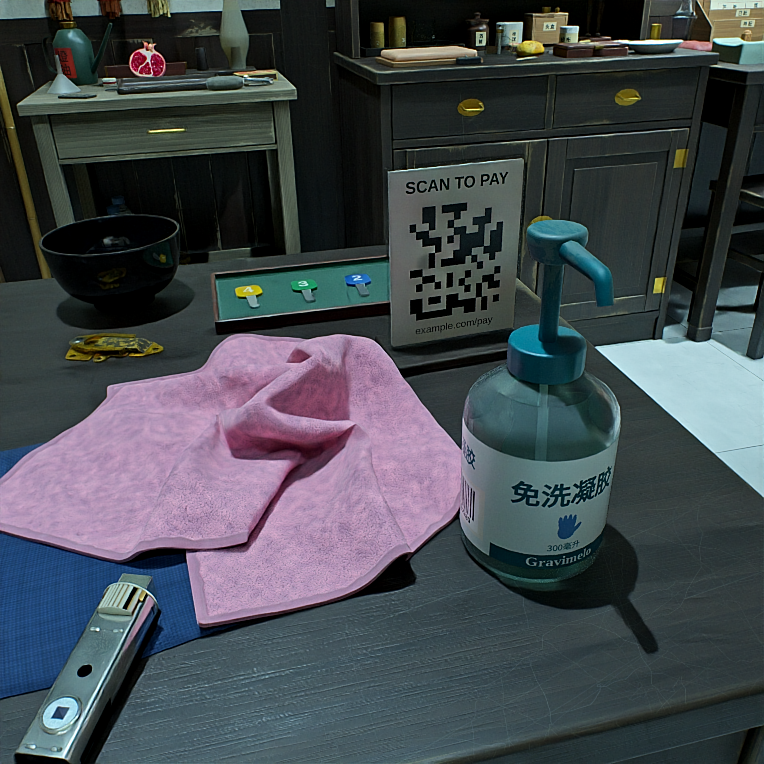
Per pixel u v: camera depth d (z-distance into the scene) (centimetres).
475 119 187.7
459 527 38.9
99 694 28.4
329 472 41.2
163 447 44.7
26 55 210.2
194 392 48.6
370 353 47.2
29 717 29.5
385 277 70.3
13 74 211.6
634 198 208.1
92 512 40.4
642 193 208.0
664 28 248.5
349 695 30.0
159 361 57.0
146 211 237.7
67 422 49.4
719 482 41.7
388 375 46.8
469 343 56.5
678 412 195.4
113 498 41.4
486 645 32.0
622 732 28.9
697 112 200.7
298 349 45.7
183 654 32.0
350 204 238.7
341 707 29.5
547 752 28.4
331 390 44.4
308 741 28.2
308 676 30.9
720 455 177.7
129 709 29.7
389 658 31.6
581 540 34.1
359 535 36.2
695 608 33.6
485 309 56.4
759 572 35.5
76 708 27.7
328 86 232.3
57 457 44.8
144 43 204.4
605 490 33.8
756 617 33.0
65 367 56.6
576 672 30.7
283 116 187.6
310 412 44.0
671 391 205.2
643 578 35.3
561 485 32.1
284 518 38.8
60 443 46.5
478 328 57.0
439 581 35.5
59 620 33.9
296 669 31.2
